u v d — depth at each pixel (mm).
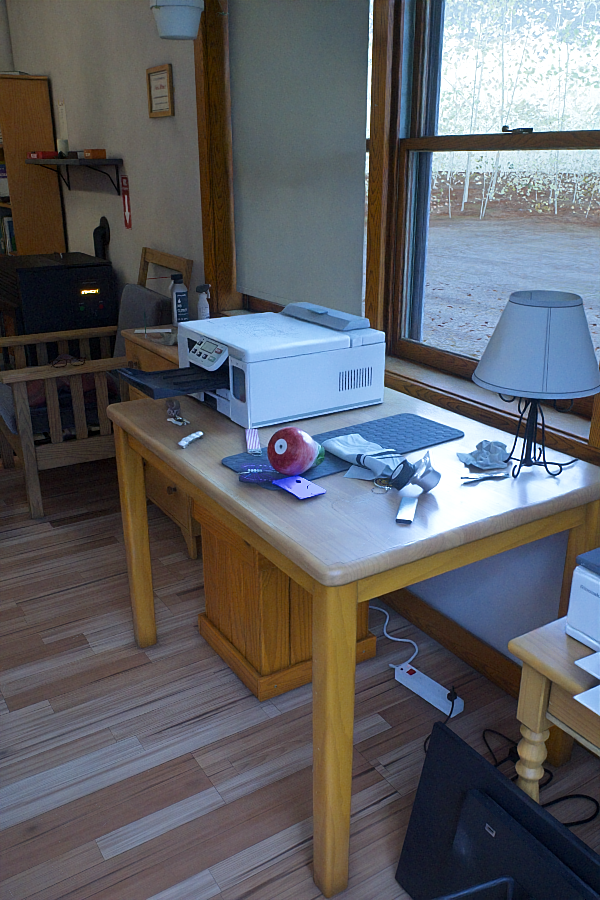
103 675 2188
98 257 4159
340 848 1492
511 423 1894
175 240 3409
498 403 1983
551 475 1606
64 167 4538
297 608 2064
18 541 2957
